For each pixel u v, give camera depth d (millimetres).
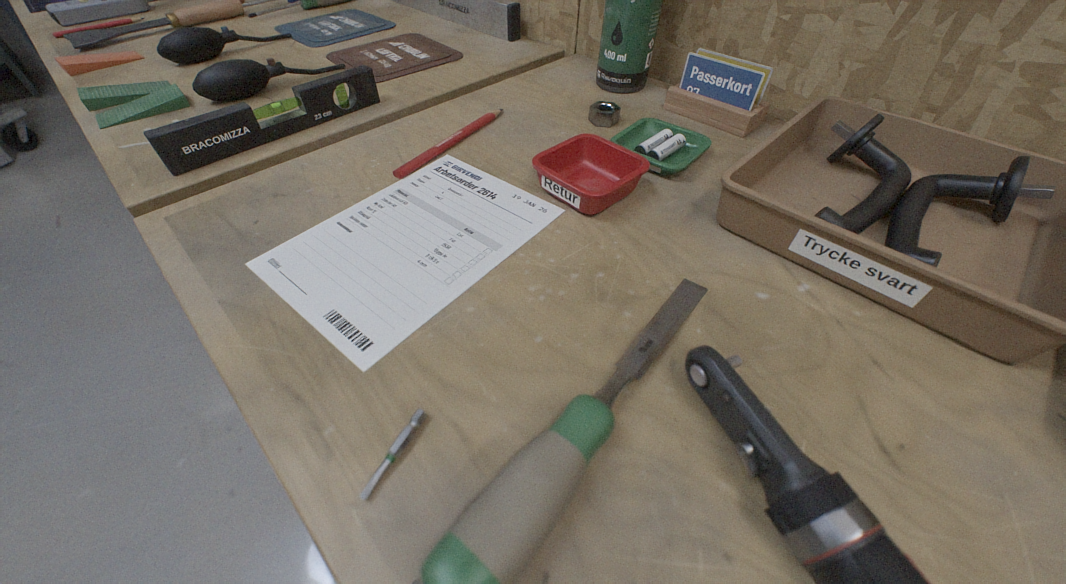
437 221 358
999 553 193
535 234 346
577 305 295
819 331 279
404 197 381
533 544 173
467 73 585
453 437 230
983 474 217
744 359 264
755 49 473
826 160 422
